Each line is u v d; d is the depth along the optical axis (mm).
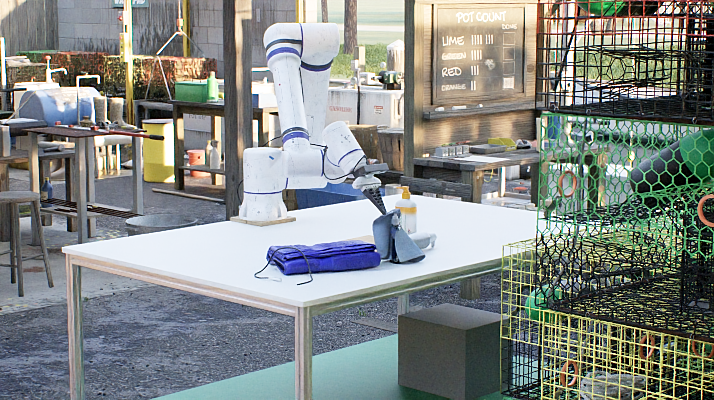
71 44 18506
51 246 9855
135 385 6356
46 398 6153
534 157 8382
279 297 4222
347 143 4821
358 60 14721
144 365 6698
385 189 10430
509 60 8965
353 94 13606
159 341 7161
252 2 15797
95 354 6903
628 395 3584
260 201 5522
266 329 7416
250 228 5442
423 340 5435
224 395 5410
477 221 5607
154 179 13165
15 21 18304
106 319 7645
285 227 5465
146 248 5015
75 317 5062
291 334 7307
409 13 8221
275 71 5123
